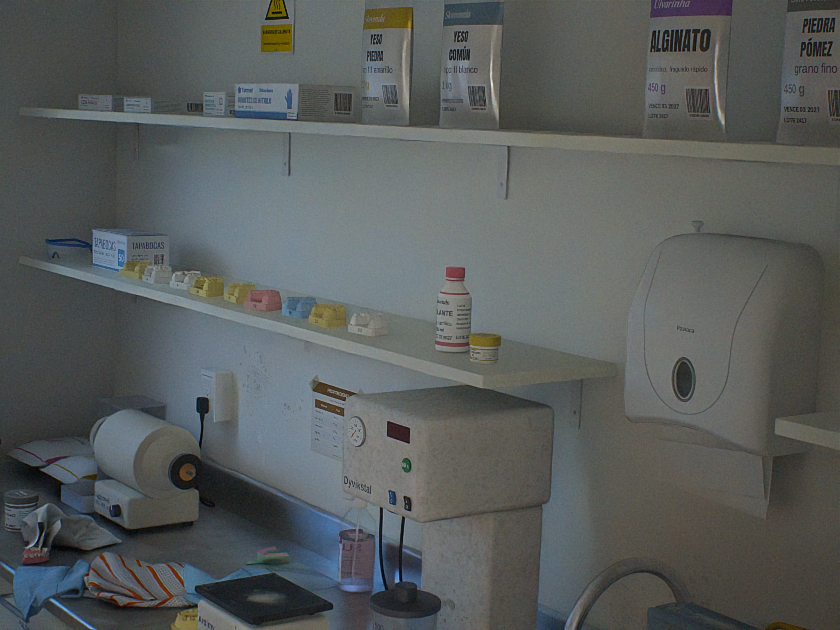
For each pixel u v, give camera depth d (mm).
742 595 2233
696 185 2270
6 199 3765
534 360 2428
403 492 2278
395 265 2919
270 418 3335
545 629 2548
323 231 3123
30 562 2997
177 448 3224
